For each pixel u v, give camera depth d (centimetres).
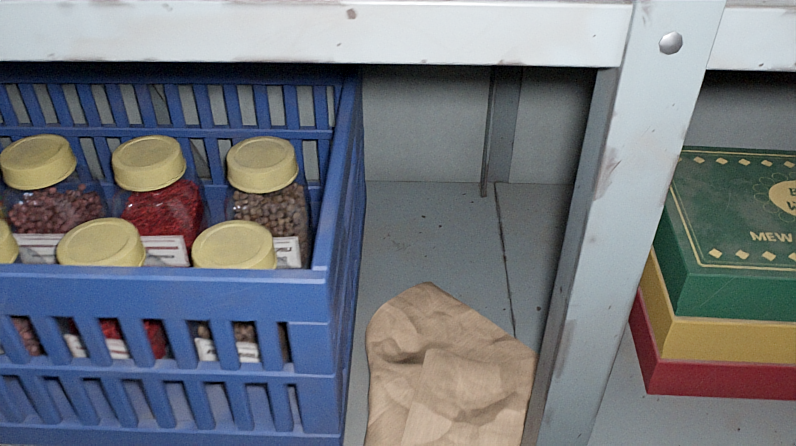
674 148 30.8
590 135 33.4
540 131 82.0
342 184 52.6
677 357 57.7
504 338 65.8
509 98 78.3
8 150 65.6
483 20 27.6
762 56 28.2
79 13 27.9
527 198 83.2
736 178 60.8
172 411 54.2
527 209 81.6
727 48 28.1
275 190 64.3
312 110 81.0
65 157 65.5
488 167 80.8
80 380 52.0
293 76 70.8
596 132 32.3
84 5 27.6
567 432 44.9
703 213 57.0
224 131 75.3
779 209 57.4
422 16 27.6
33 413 58.5
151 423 55.4
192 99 80.5
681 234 54.9
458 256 75.2
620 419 59.2
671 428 58.5
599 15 27.4
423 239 77.4
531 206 82.0
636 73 28.5
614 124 30.1
